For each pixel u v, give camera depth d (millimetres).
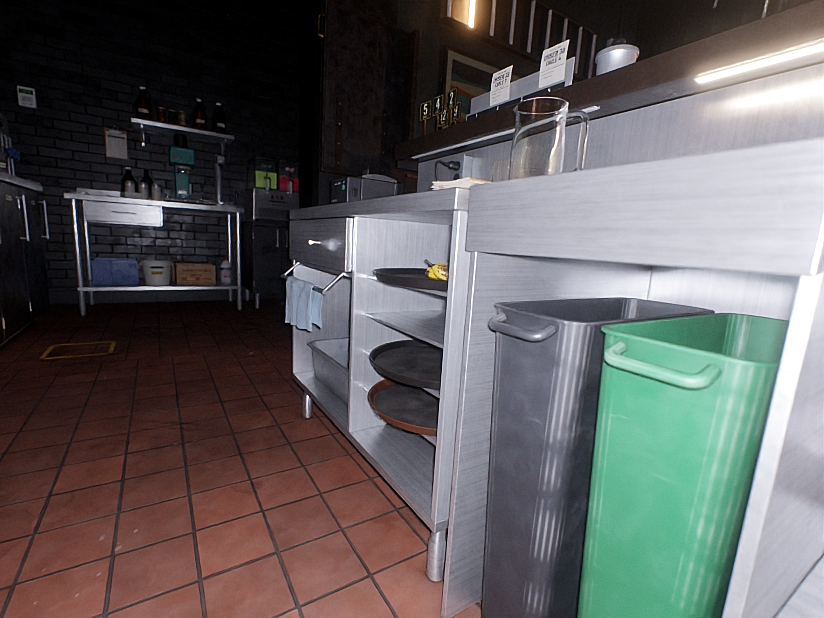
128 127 3407
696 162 350
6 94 2993
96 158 3332
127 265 3162
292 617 725
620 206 409
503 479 636
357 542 914
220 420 1466
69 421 1394
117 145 3377
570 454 551
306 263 1324
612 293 836
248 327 2944
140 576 792
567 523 583
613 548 482
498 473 645
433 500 744
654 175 380
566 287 751
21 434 1291
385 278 822
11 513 942
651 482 438
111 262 3100
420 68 2586
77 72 3178
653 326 548
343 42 2245
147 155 3510
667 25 5042
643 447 442
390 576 826
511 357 602
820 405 366
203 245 3867
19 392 1605
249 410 1563
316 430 1433
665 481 425
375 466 946
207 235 3870
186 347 2352
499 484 645
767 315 737
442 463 725
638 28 5146
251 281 3664
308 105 3874
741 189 324
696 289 833
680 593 422
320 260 1151
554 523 573
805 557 459
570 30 3214
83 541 871
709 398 385
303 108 4004
